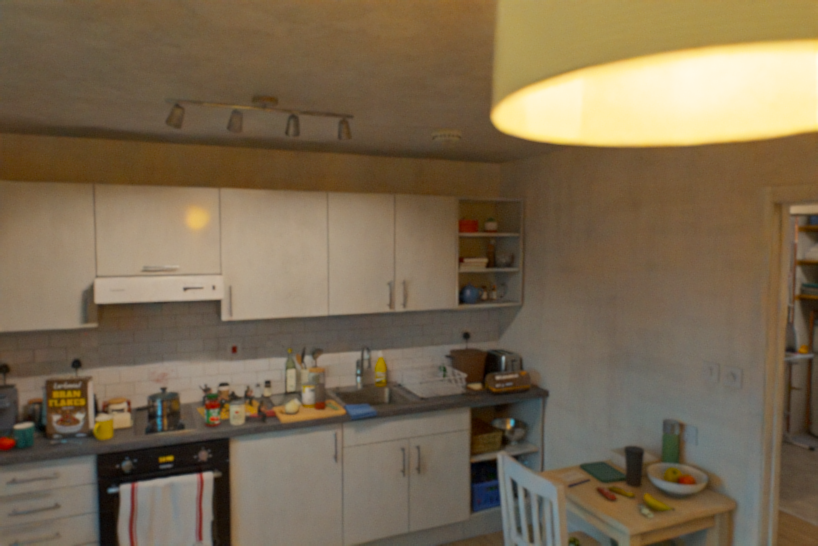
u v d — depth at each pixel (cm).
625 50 35.6
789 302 557.4
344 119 241.0
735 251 252.7
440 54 173.5
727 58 60.3
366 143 334.4
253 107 226.5
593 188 333.3
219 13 142.2
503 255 394.7
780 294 239.8
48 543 269.6
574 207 348.7
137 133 303.8
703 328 268.4
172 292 297.4
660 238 290.0
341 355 382.6
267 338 362.9
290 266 333.5
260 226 325.7
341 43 163.9
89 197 291.8
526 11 42.2
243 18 145.4
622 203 312.9
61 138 314.2
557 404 367.8
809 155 223.3
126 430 295.8
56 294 288.5
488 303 391.6
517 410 402.0
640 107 63.8
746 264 248.1
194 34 156.9
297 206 333.2
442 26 150.7
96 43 164.2
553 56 39.4
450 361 414.8
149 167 332.0
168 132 300.8
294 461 313.4
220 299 324.8
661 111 63.4
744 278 249.1
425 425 343.3
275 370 366.0
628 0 35.5
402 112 252.7
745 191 247.8
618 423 319.3
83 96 225.2
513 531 257.6
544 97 60.8
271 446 308.0
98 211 293.8
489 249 393.9
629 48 35.4
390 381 397.2
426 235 366.2
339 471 323.8
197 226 312.6
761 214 239.8
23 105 240.5
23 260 282.3
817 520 390.4
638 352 304.9
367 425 328.8
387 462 335.0
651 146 293.9
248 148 352.8
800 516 395.4
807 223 561.3
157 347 338.2
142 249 302.7
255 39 160.7
